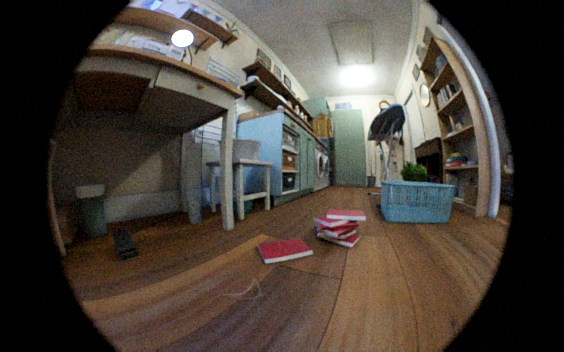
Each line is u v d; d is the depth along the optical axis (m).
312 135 2.021
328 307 0.232
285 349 0.132
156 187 0.826
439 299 0.103
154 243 0.438
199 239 0.565
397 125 1.190
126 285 0.161
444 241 0.324
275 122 1.273
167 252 0.403
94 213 0.266
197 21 0.652
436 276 0.183
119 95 0.317
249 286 0.315
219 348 0.117
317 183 2.440
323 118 3.118
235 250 0.508
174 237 0.539
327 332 0.163
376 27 0.907
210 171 1.026
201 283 0.294
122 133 0.534
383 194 0.930
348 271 0.358
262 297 0.276
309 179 1.938
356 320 0.175
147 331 0.079
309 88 3.303
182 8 0.422
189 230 0.649
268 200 1.169
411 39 0.732
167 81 0.343
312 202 1.489
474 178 0.459
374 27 0.926
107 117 0.368
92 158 0.336
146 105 0.423
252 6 0.869
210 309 0.212
